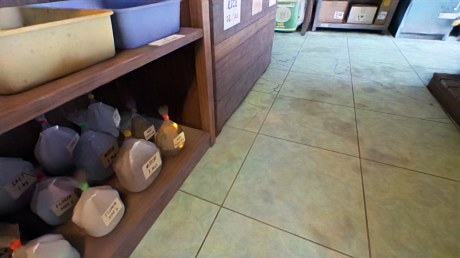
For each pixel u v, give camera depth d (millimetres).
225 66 765
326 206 633
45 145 595
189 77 757
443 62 1554
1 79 258
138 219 527
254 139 898
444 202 633
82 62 340
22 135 636
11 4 547
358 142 865
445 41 1987
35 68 283
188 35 532
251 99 1180
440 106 1067
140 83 882
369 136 891
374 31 2380
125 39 416
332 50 1859
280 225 589
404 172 730
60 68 312
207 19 594
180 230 585
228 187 699
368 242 548
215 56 672
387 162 769
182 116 889
